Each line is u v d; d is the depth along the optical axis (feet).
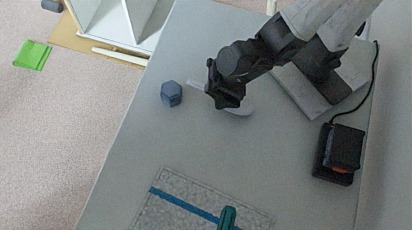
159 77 3.269
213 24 3.509
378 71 3.625
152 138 3.037
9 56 6.109
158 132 3.059
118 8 6.445
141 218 2.766
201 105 3.163
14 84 5.899
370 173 3.061
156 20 6.350
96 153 5.450
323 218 2.792
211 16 3.547
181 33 3.463
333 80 3.165
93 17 6.360
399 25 3.403
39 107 5.741
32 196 5.185
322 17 2.270
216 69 2.746
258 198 2.848
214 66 2.750
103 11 6.415
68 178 5.294
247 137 3.049
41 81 5.926
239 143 3.027
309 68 3.122
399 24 3.410
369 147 3.262
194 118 3.113
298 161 2.971
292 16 2.297
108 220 2.769
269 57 2.449
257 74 2.575
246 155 2.987
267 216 2.782
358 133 2.721
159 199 2.824
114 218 2.775
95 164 5.382
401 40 3.238
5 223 5.034
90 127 5.615
